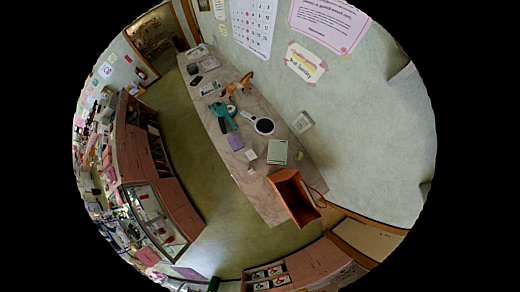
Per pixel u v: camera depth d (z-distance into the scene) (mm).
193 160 1413
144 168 808
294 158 549
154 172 927
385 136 144
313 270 523
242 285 533
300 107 399
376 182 202
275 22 178
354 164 279
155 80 1763
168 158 1408
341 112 242
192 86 651
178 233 717
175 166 1385
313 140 446
